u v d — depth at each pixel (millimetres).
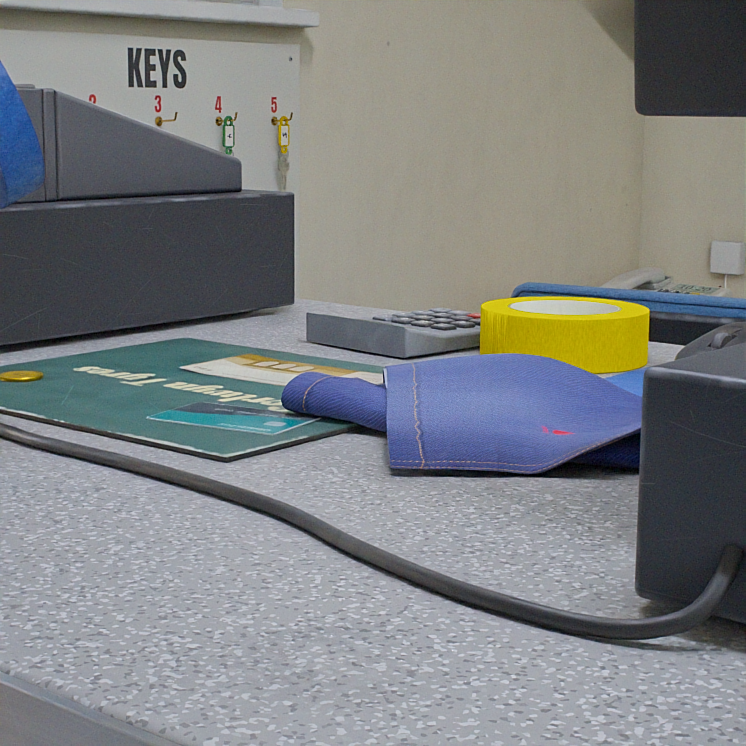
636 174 3113
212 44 2127
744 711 450
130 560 593
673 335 1868
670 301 1891
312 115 2331
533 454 749
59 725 456
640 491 532
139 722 440
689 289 2821
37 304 1092
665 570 529
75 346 1111
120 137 1171
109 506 672
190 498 687
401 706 451
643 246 3152
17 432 793
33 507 669
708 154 3028
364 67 2412
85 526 640
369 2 2402
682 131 3059
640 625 501
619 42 2998
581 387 864
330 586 563
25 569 580
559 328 1011
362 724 438
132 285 1160
